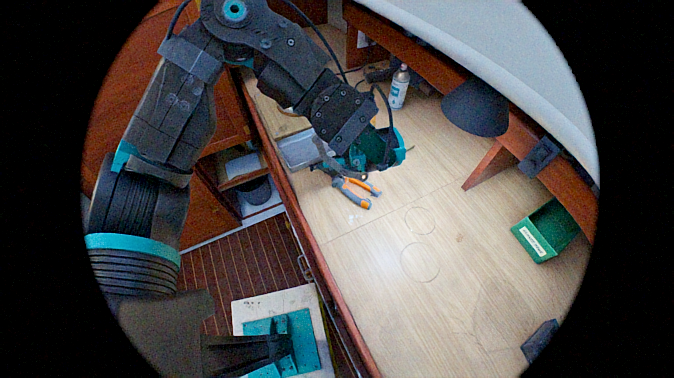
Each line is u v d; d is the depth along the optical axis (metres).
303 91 0.218
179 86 0.179
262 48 0.188
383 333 0.403
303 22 1.141
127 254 0.155
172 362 0.143
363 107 0.236
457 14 0.155
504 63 0.143
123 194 0.174
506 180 0.600
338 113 0.235
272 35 0.189
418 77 0.773
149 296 0.149
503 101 0.224
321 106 0.228
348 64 0.883
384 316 0.420
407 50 0.538
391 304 0.432
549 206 0.537
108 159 0.174
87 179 0.704
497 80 0.154
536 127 0.408
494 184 0.592
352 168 0.373
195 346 0.181
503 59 0.142
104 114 0.600
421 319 0.416
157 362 0.126
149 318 0.137
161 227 0.191
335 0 1.042
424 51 0.494
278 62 0.198
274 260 1.342
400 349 0.387
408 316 0.419
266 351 0.439
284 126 0.681
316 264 0.514
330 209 0.546
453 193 0.575
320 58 0.216
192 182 0.980
